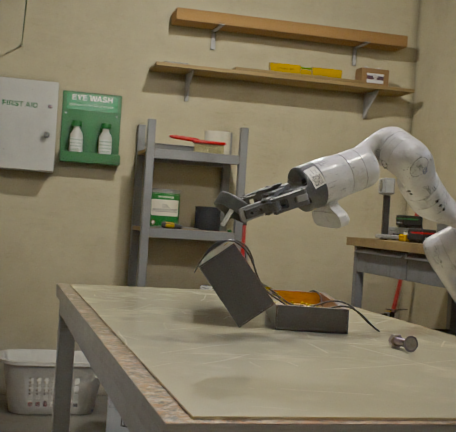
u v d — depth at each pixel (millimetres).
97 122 4529
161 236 4259
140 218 4597
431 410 995
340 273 4875
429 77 4788
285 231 4793
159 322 1632
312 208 1409
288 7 4780
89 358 1610
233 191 4718
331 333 1638
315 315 1634
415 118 4922
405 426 931
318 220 1469
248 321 1633
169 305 1948
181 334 1489
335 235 4865
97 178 4539
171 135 4282
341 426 913
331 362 1293
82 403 4078
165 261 4633
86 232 4529
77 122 4438
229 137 4458
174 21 4514
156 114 4610
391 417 944
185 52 4643
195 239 4301
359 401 1019
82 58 4512
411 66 4963
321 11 4826
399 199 4956
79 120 4506
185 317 1740
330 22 4840
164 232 4262
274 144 4771
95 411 4181
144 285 4239
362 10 4885
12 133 4295
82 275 4527
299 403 985
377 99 4915
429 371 1270
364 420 936
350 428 915
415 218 4122
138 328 1529
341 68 4860
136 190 4546
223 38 4693
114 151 4553
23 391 4003
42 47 4462
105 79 4542
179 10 4455
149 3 4593
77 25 4503
